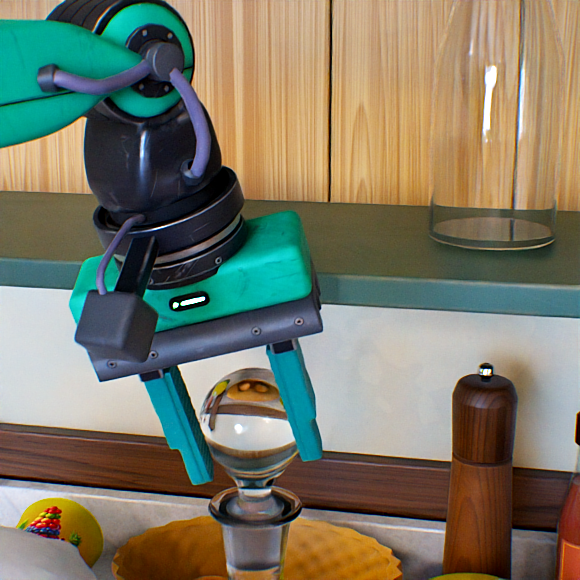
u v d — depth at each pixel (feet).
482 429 2.808
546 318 3.120
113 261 1.753
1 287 3.484
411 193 3.072
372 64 3.006
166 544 3.151
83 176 3.280
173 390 1.800
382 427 3.315
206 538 3.206
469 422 2.818
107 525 3.455
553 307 2.229
